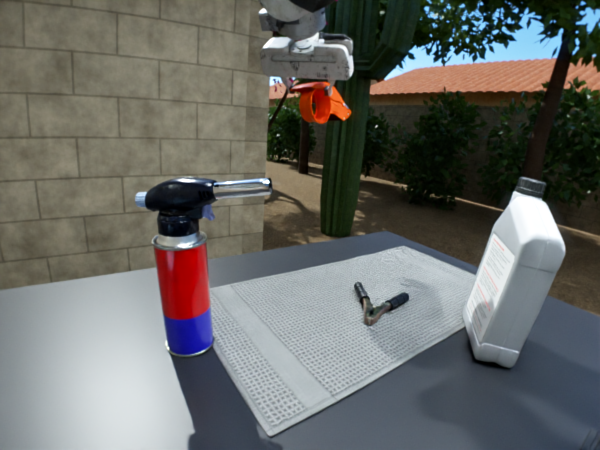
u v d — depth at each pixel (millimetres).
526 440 312
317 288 634
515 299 403
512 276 398
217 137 1833
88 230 1597
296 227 3780
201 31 1621
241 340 461
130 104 1545
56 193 1472
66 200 1504
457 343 487
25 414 295
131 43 1466
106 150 1544
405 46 2613
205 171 1851
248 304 558
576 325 544
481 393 384
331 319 532
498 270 442
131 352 415
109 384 356
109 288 568
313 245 875
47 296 518
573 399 367
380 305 557
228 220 2016
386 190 6784
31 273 1495
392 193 6490
